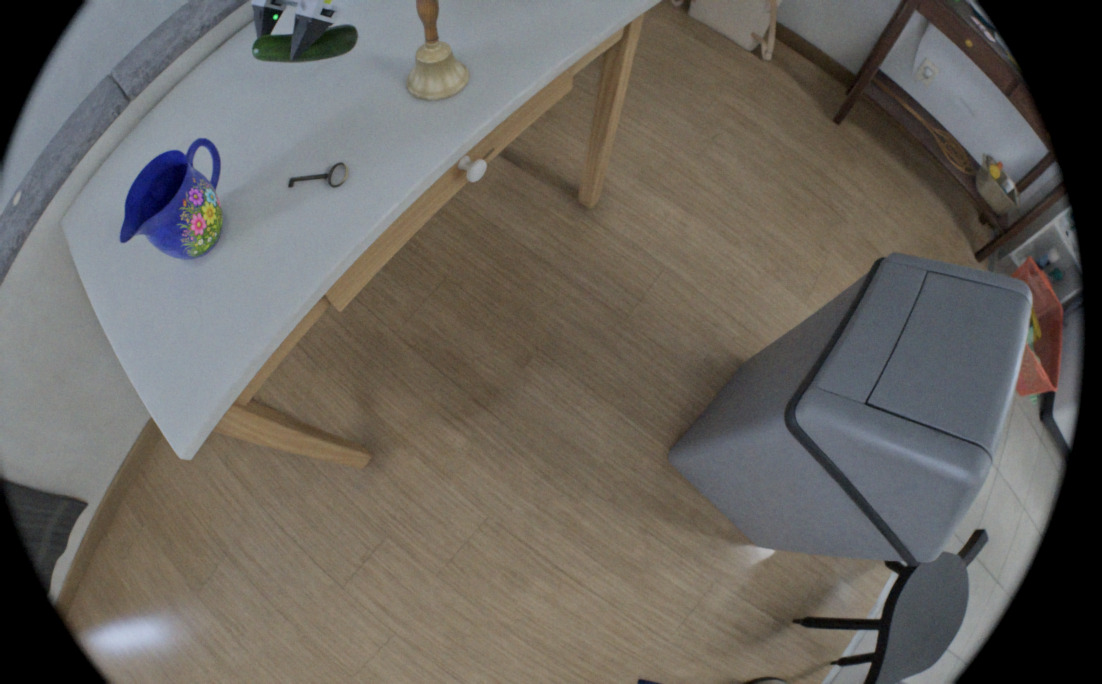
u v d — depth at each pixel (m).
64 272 0.620
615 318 1.288
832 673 0.961
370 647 1.007
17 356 0.560
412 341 1.257
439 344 1.257
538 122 1.485
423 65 0.550
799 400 0.590
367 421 1.191
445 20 0.643
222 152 0.565
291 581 1.050
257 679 0.941
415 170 0.551
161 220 0.408
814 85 1.628
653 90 1.550
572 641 1.031
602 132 1.078
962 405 0.403
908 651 0.656
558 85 0.709
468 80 0.596
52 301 0.615
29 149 0.939
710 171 1.447
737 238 1.374
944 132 1.320
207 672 0.924
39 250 0.534
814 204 1.429
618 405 1.218
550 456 1.177
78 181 0.556
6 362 0.531
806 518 0.747
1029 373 1.116
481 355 1.250
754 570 1.084
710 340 1.275
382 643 1.013
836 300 0.790
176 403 0.458
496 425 1.197
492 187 1.403
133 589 0.980
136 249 0.518
